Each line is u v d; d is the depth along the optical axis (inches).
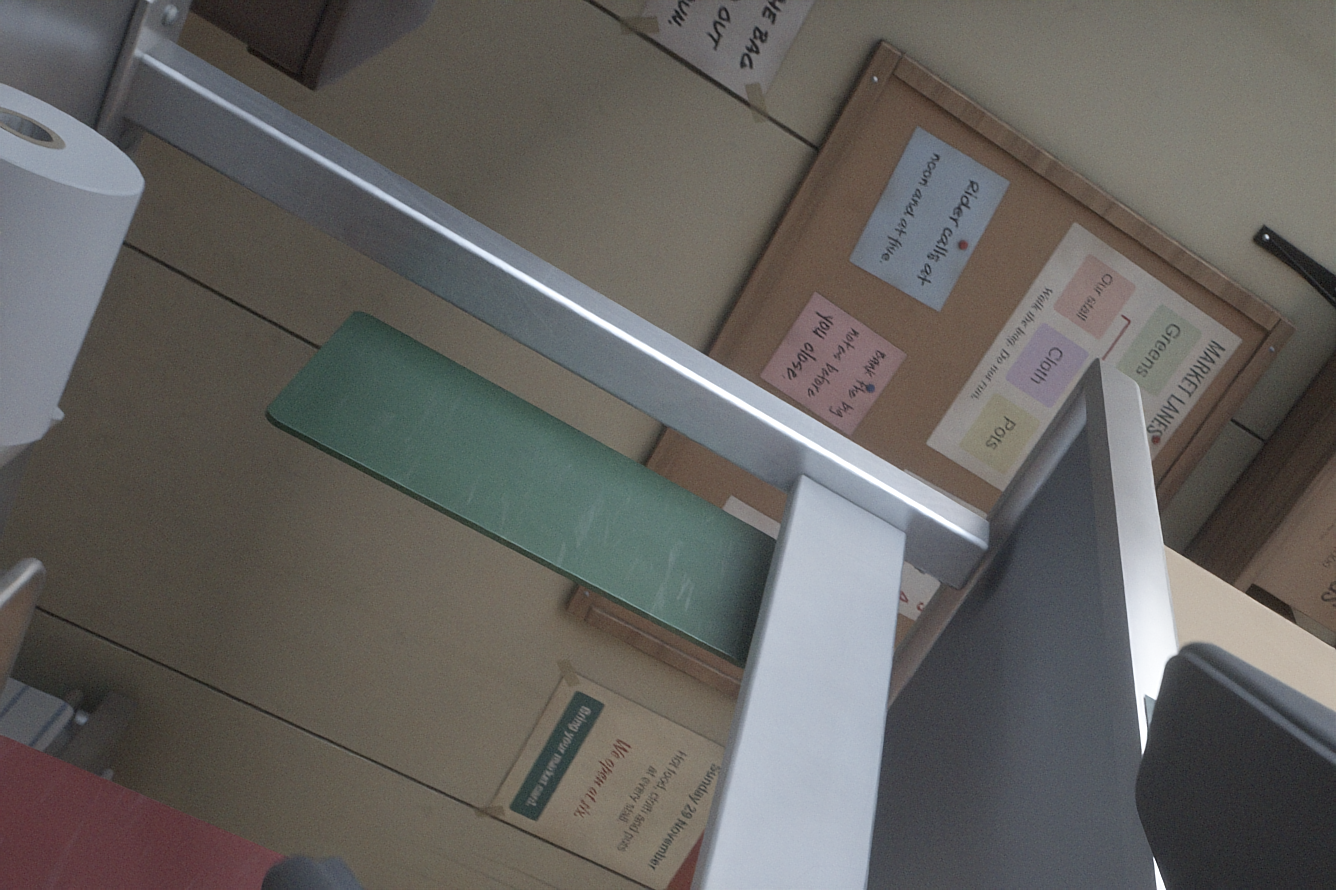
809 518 27.13
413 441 24.31
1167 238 88.72
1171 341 92.12
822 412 93.19
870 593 26.54
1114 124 86.07
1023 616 27.18
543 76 83.23
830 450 28.11
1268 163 87.61
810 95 84.44
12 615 28.82
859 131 85.08
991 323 91.01
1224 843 4.26
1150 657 21.08
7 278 18.09
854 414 93.36
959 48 83.62
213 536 95.81
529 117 84.26
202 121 24.55
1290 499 89.15
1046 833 21.78
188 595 97.76
